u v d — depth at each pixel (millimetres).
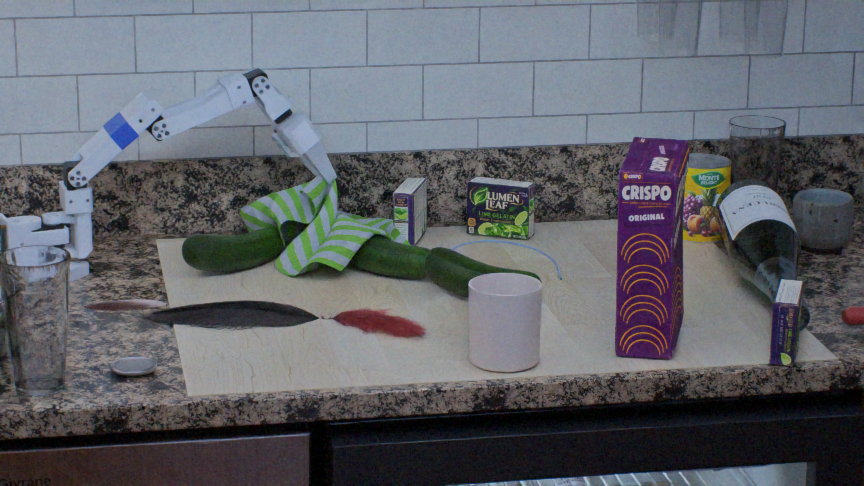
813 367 2309
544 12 2786
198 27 2708
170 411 2187
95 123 2720
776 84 2875
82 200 2559
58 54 2685
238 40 2722
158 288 2551
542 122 2830
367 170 2792
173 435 2244
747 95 2872
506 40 2788
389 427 2272
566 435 2264
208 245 2560
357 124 2784
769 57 2862
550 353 2338
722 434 2298
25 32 2670
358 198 2801
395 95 2782
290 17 2726
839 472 2338
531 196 2742
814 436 2319
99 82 2705
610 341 2378
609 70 2826
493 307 2252
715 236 2753
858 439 2330
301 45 2739
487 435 2253
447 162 2809
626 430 2275
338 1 2731
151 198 2750
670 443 2290
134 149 2739
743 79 2864
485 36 2781
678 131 2869
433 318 2450
